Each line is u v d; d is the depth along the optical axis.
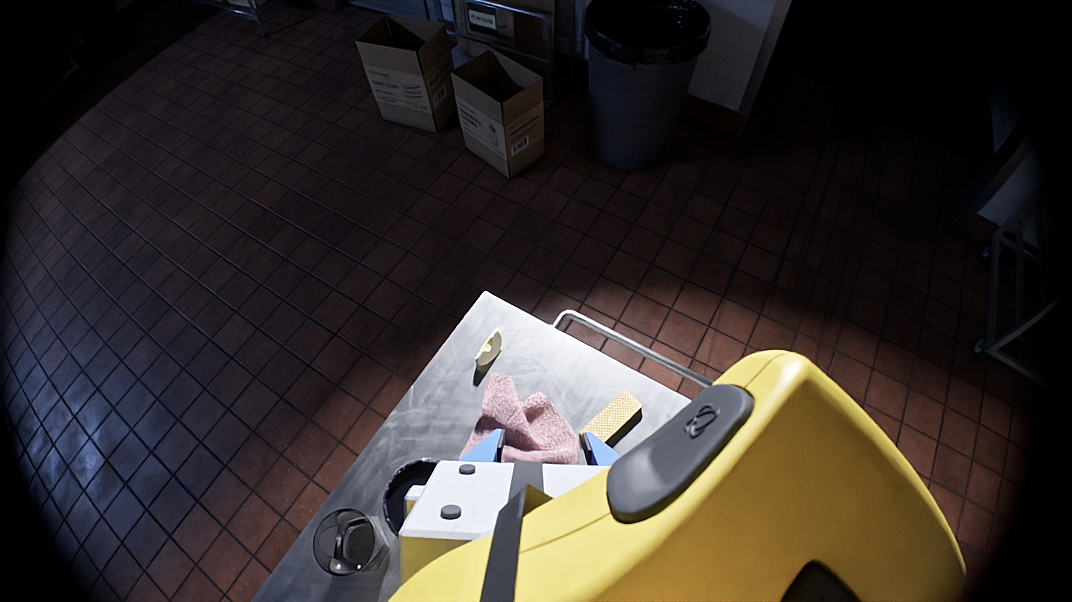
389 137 2.451
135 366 1.844
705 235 2.034
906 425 1.574
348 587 0.648
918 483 0.074
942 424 1.562
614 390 0.780
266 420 1.708
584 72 2.518
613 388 0.781
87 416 1.735
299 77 2.795
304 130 2.526
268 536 1.500
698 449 0.074
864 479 0.070
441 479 0.155
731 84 2.117
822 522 0.067
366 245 2.096
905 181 2.152
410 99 2.311
